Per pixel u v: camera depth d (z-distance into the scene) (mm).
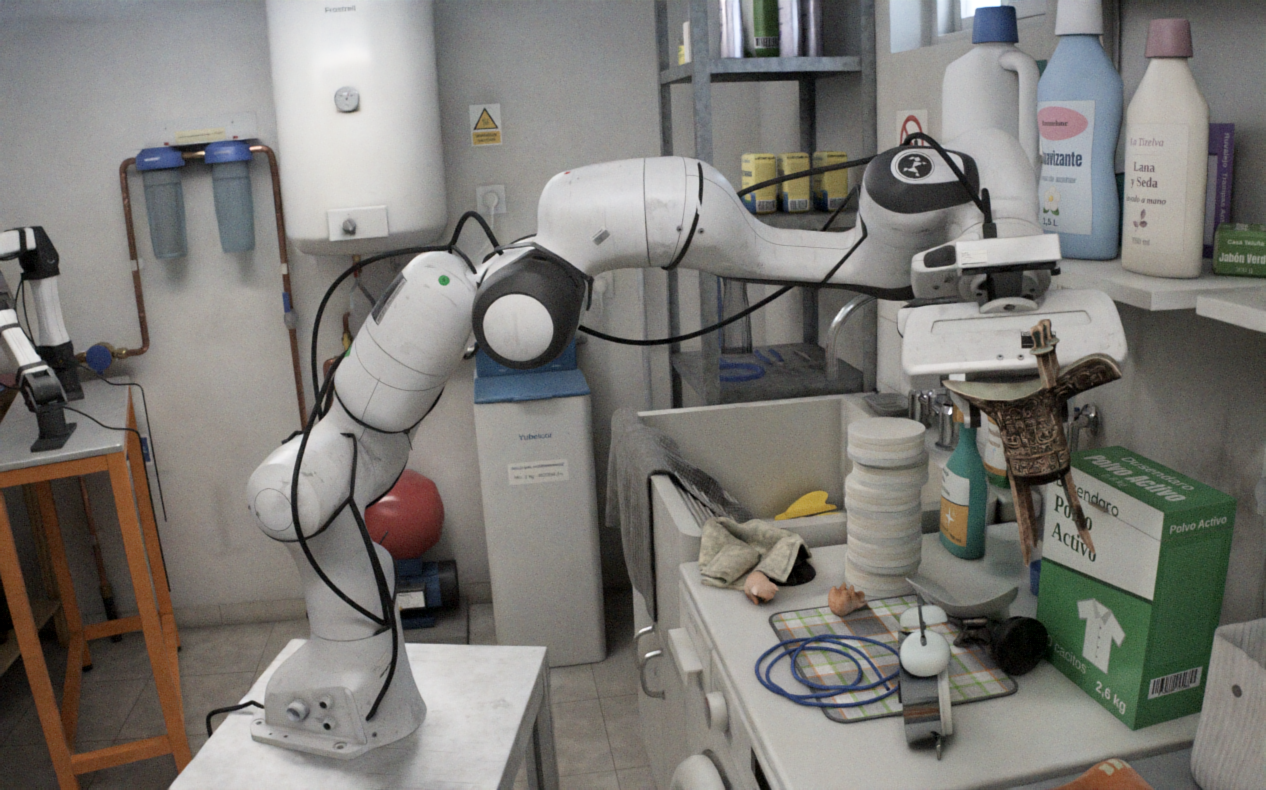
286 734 1166
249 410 2960
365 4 2313
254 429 2977
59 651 2936
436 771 1105
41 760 2362
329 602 1116
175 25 2653
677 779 1341
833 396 2196
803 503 2175
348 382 1041
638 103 2912
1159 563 922
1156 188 904
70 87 2646
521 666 1334
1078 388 786
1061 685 1070
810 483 2222
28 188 2694
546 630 2772
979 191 919
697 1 1983
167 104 2704
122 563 3014
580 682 2723
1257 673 788
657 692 1877
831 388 2242
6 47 2587
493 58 2817
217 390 2930
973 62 1221
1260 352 1048
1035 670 1106
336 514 1045
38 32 2592
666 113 2460
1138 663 958
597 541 2740
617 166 962
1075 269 987
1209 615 957
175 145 2612
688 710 1492
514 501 2663
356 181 2407
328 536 1057
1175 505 924
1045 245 821
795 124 2657
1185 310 1175
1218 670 840
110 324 2830
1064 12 1021
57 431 2095
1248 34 1008
